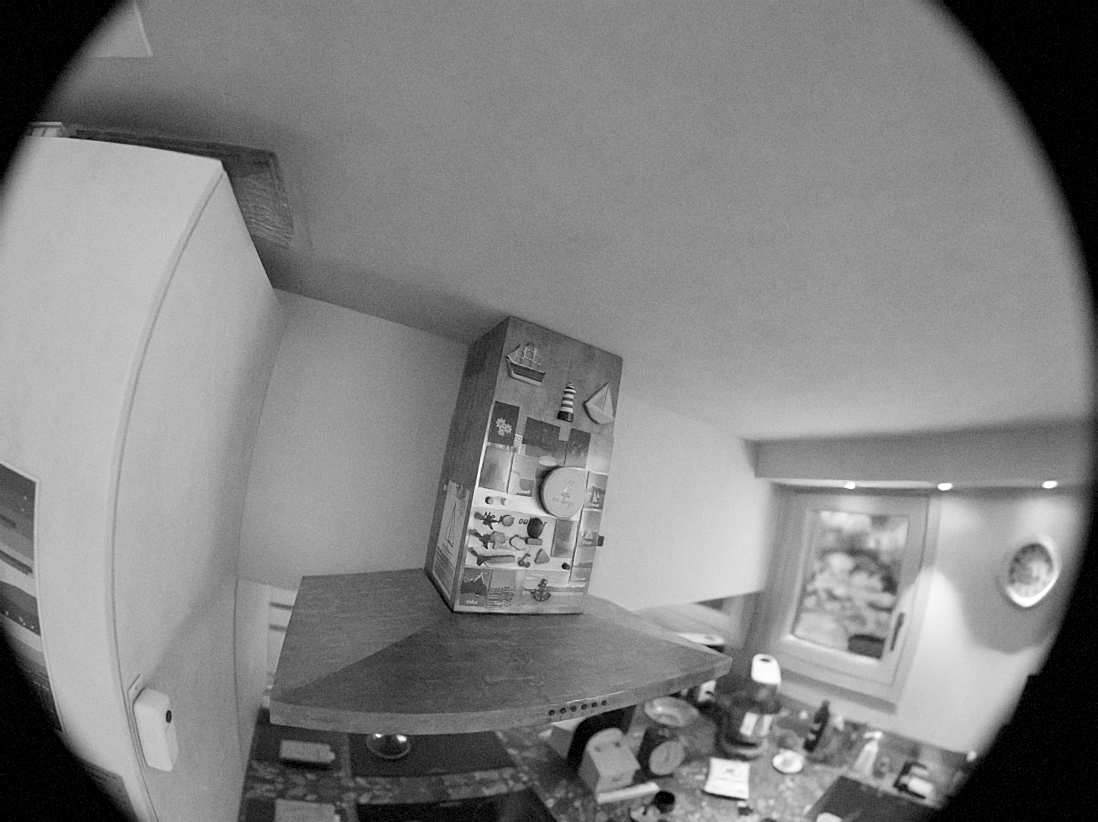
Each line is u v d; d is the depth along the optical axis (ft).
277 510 2.482
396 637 1.756
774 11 0.447
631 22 0.597
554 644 2.096
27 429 0.515
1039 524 1.674
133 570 0.803
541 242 1.633
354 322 2.876
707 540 4.510
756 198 1.052
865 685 3.068
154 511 0.979
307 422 2.655
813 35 0.457
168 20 0.431
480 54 0.751
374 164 1.228
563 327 2.554
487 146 1.105
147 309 0.768
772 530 5.301
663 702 3.804
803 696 3.811
